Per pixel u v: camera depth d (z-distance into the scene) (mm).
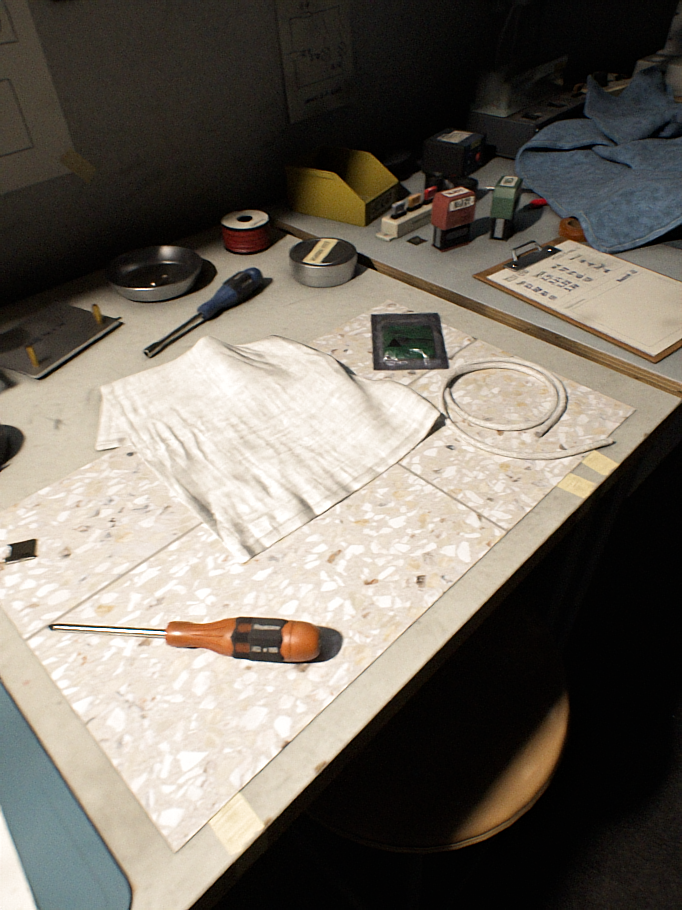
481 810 544
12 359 597
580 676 1290
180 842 300
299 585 406
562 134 928
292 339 624
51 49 628
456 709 611
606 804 1115
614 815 1102
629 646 1336
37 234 700
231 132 810
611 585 1449
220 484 474
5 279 698
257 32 772
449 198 713
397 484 470
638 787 1133
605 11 1276
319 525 443
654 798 1120
